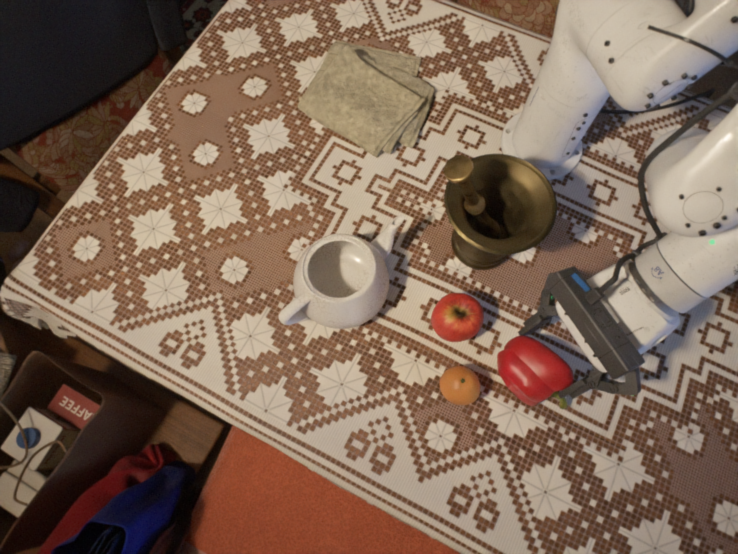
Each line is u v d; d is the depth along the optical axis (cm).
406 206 76.8
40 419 77.8
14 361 82.9
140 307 71.9
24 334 102.4
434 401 67.0
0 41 76.0
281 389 67.6
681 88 51.4
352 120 78.3
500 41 87.5
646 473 63.6
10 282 72.7
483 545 61.1
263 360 69.1
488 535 61.0
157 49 104.6
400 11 90.1
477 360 68.7
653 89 50.2
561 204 76.6
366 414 66.4
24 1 76.8
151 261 74.2
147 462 87.2
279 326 70.7
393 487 63.0
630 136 80.5
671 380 67.4
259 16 90.1
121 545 67.9
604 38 51.5
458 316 64.0
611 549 60.6
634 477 63.4
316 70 85.7
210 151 80.4
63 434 78.3
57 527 73.3
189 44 183.9
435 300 71.7
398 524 80.1
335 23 89.3
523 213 65.3
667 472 63.5
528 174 63.9
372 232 75.3
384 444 65.2
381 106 79.0
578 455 64.5
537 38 87.6
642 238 74.6
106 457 84.2
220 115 83.0
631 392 56.6
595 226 75.3
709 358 68.3
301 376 68.3
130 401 83.9
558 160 75.7
